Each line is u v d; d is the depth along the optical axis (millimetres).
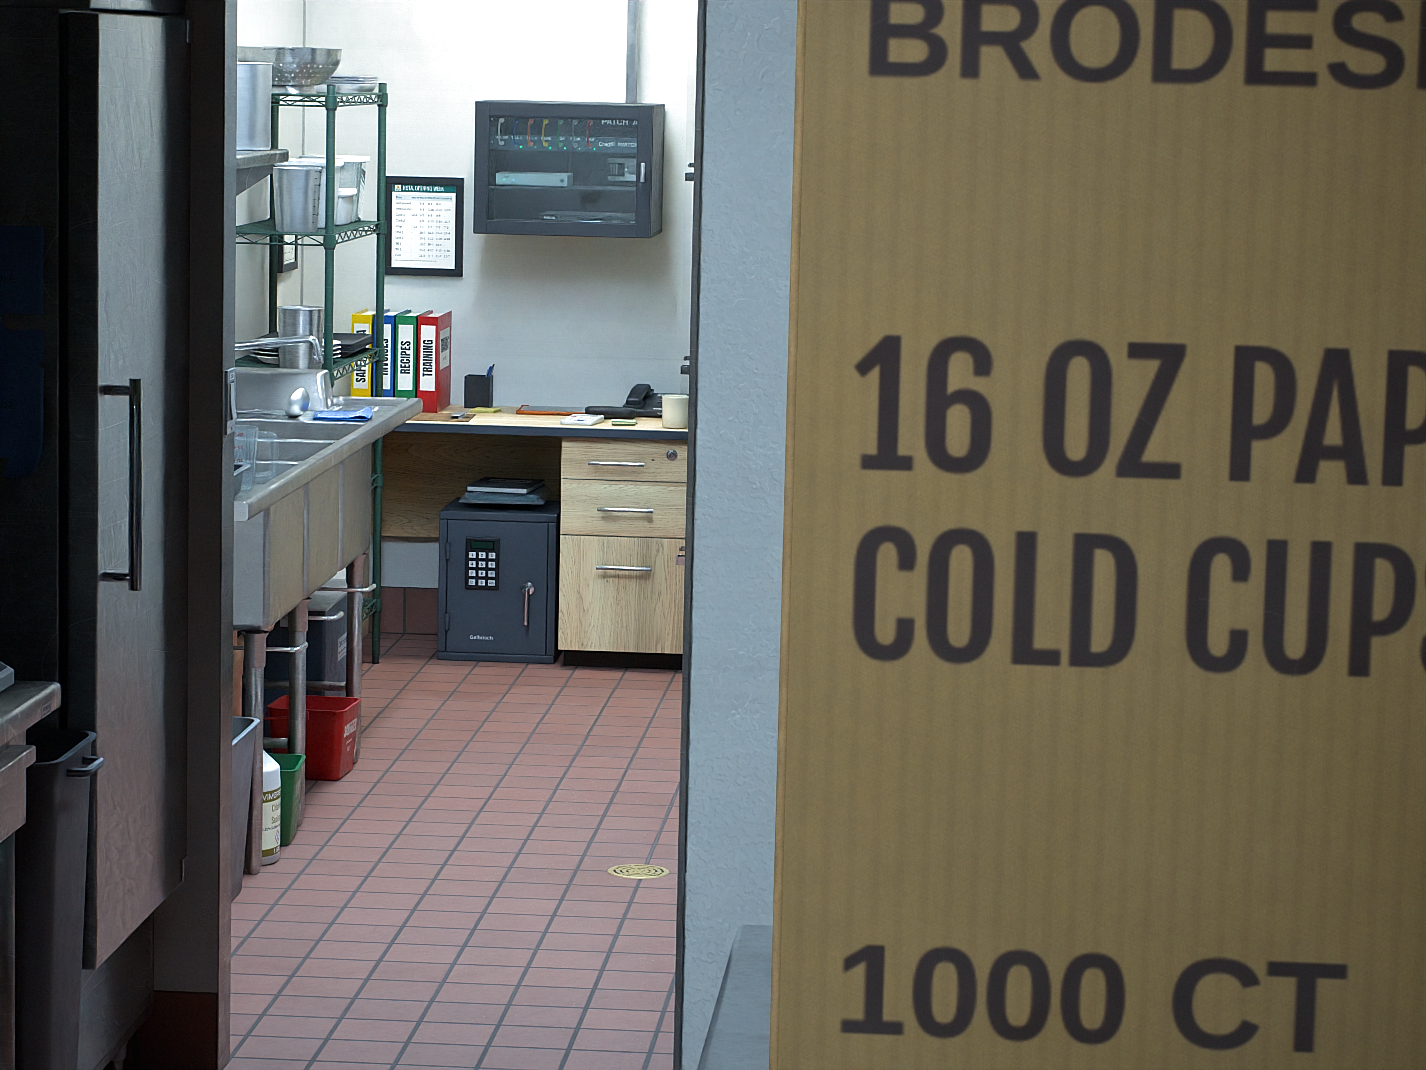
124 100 5927
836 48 1090
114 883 6041
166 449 6323
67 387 5830
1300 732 1106
